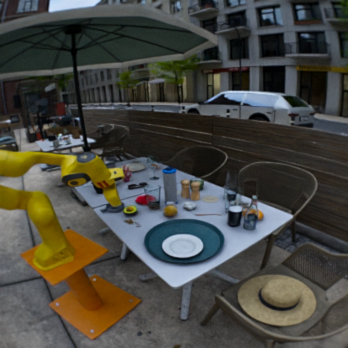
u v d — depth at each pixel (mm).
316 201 1753
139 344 1018
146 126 3497
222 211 1195
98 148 3745
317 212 1771
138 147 3949
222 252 885
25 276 1509
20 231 2122
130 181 1633
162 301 1354
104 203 1322
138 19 1497
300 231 1953
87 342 1002
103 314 1222
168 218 1150
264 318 777
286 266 1091
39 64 2759
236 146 2265
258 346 951
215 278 1541
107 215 1191
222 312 1239
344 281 1323
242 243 931
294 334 679
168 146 3217
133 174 1766
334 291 1255
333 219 1660
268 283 892
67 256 996
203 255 867
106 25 1904
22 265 1631
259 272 1081
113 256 1807
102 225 2261
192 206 1213
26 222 2297
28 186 3303
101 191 1438
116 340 1039
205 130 2531
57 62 2941
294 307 803
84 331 1075
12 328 994
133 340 1046
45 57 2584
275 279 911
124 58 3217
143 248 928
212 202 1291
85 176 826
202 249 902
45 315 1167
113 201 927
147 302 1346
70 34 2043
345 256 836
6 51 1816
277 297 805
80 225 2260
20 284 1416
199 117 2526
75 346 963
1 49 1695
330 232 1709
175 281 745
